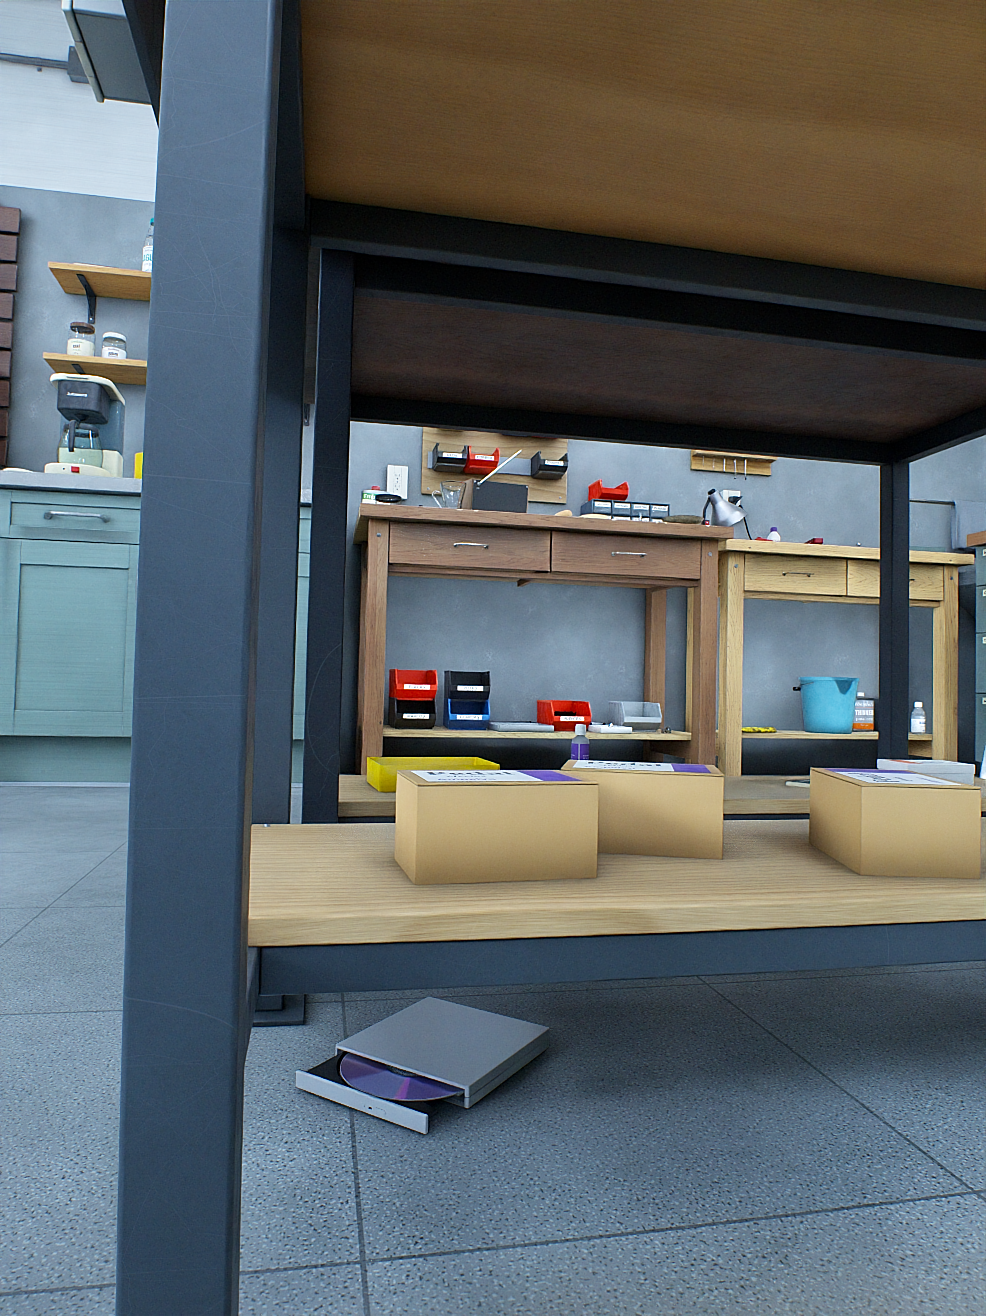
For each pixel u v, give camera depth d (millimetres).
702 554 2772
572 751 1155
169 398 303
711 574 2776
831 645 3413
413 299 997
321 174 819
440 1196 536
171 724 300
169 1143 296
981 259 943
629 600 3252
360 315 1137
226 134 310
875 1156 592
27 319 2864
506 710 3145
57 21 2909
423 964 516
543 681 3176
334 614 946
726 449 1588
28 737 2461
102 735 2440
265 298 324
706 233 909
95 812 2017
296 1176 553
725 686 2941
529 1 602
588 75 675
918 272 978
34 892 1259
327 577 945
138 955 296
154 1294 293
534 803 608
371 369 1334
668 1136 615
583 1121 634
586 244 915
